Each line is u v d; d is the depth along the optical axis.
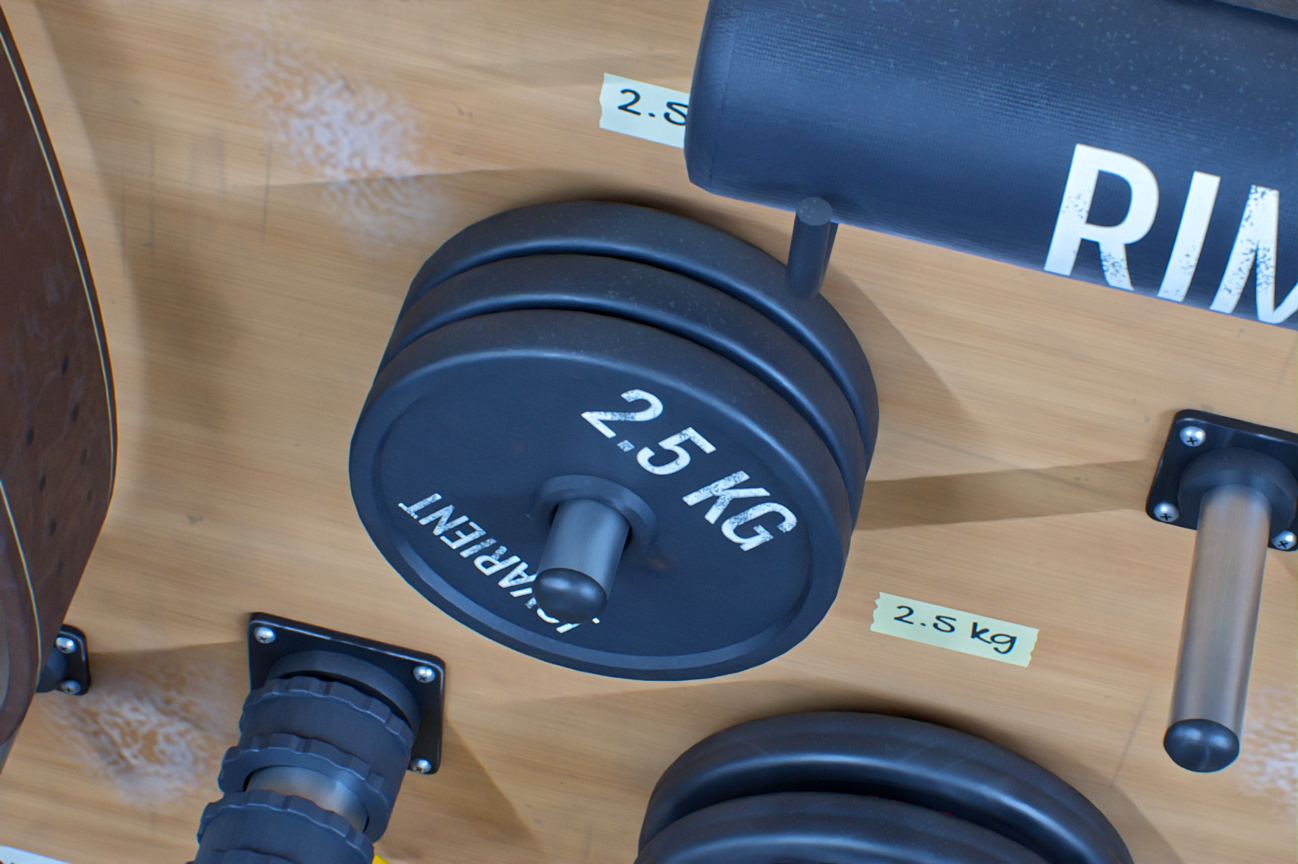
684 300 0.968
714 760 1.186
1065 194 0.829
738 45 0.827
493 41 0.972
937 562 1.120
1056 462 1.066
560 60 0.972
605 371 0.950
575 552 0.986
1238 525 1.022
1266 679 1.131
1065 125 0.822
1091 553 1.098
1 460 1.004
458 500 1.020
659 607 1.041
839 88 0.827
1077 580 1.111
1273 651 1.118
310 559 1.200
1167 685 1.146
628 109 0.982
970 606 1.135
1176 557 1.090
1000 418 1.055
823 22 0.825
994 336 1.025
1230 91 0.821
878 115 0.827
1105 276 0.852
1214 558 1.014
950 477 1.083
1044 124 0.823
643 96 0.976
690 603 1.036
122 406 1.153
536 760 1.272
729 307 0.973
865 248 1.007
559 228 0.986
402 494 1.024
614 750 1.255
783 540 1.000
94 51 1.013
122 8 0.995
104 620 1.264
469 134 1.006
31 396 1.021
